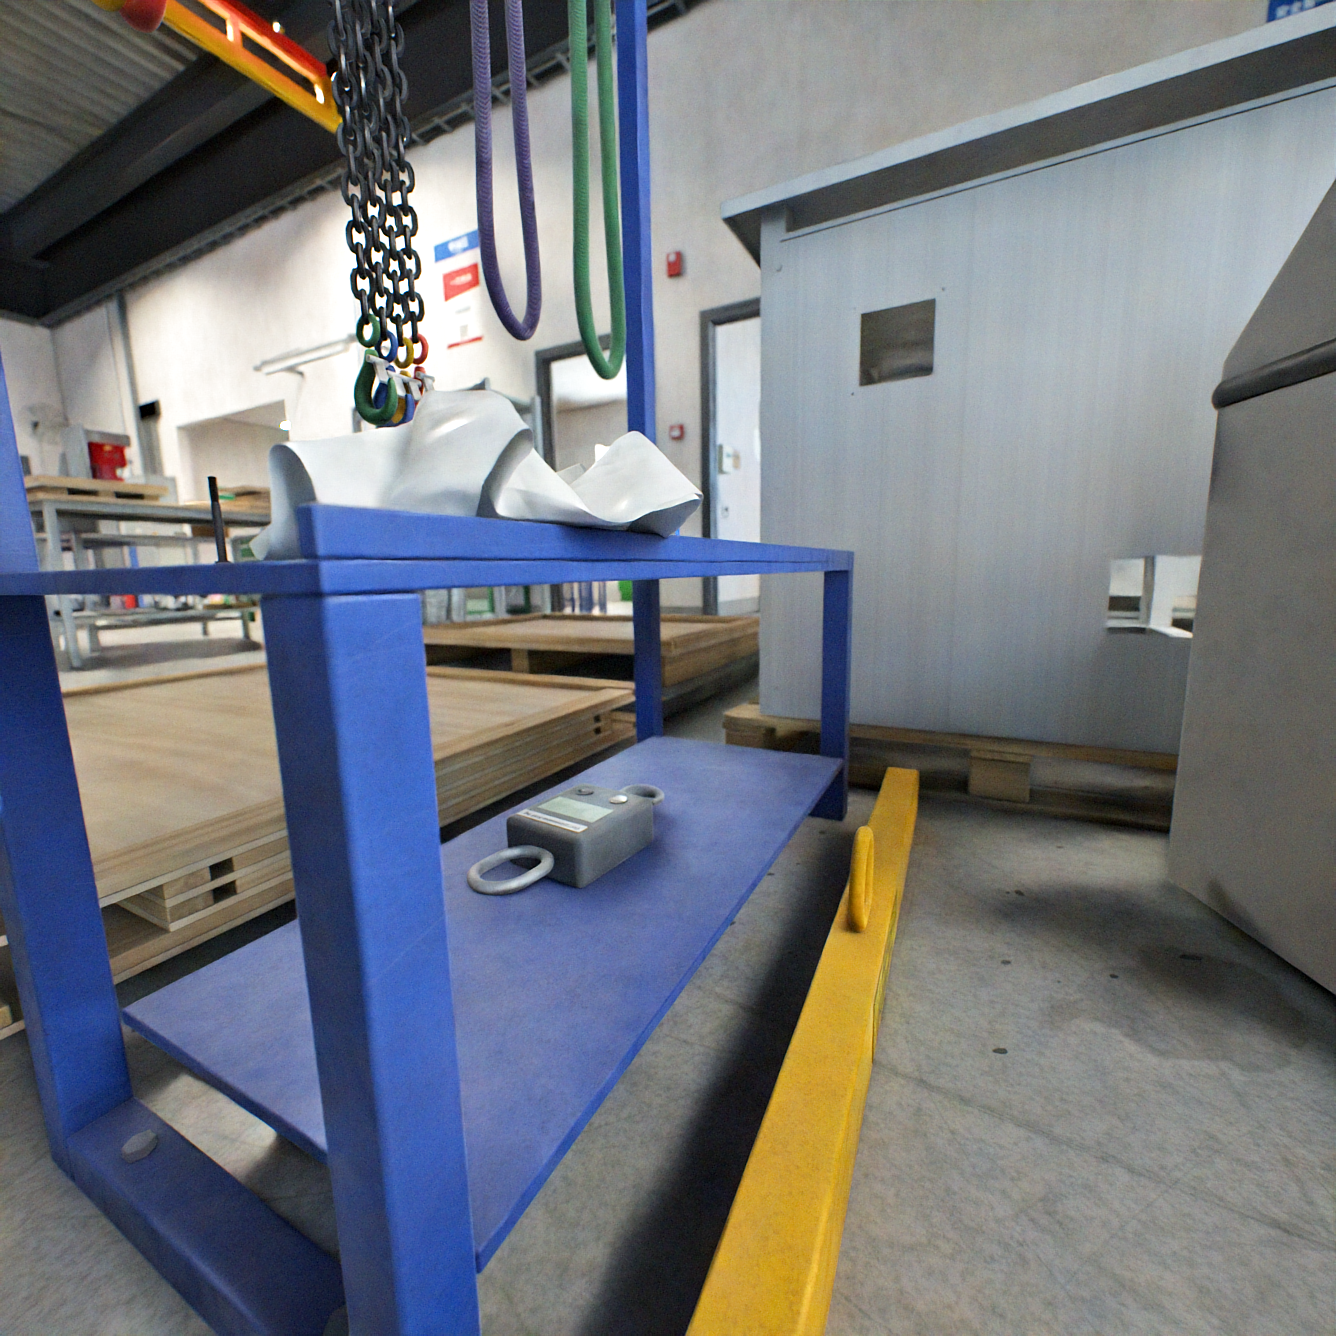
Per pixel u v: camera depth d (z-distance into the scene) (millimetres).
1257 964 637
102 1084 441
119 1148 415
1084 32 3002
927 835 958
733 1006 593
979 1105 479
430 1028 248
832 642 976
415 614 231
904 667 1127
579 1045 404
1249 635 659
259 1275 338
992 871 842
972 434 1022
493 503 292
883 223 1038
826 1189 338
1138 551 941
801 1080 411
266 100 5507
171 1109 491
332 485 265
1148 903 755
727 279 4000
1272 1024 555
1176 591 2690
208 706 1433
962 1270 367
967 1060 522
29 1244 393
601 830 617
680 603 4511
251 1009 444
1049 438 973
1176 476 907
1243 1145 441
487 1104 361
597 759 1382
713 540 476
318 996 236
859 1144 449
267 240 6092
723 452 4650
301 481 274
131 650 3785
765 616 1241
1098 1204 403
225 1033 421
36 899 404
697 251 4066
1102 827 973
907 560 1098
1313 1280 358
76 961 424
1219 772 700
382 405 541
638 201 1021
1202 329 870
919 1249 379
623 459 362
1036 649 1024
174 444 7452
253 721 1272
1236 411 674
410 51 4930
